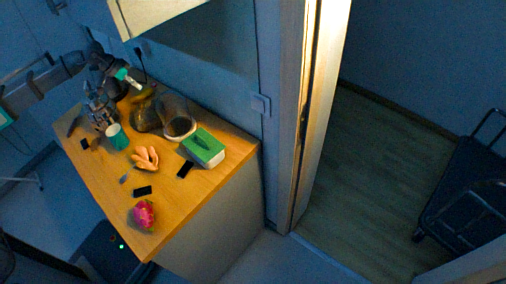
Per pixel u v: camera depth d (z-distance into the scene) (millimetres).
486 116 1442
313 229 1648
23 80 534
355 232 1607
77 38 1581
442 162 1903
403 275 1381
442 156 1943
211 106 1079
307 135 858
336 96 2491
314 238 1607
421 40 1704
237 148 962
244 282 1451
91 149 1005
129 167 931
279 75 690
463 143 1663
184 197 839
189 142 907
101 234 1395
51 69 567
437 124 2071
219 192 908
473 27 1342
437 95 1900
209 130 1030
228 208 1044
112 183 886
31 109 1512
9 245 713
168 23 859
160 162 939
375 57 2110
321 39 578
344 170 1930
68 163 2130
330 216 1698
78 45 1616
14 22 1136
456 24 1422
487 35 1299
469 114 1768
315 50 591
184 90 1156
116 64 694
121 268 1261
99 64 657
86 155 985
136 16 434
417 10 1569
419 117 2162
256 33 633
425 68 1832
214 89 965
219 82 907
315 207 1751
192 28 787
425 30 1628
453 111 1871
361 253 1511
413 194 1744
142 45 1070
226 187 935
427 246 1477
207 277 1269
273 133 910
